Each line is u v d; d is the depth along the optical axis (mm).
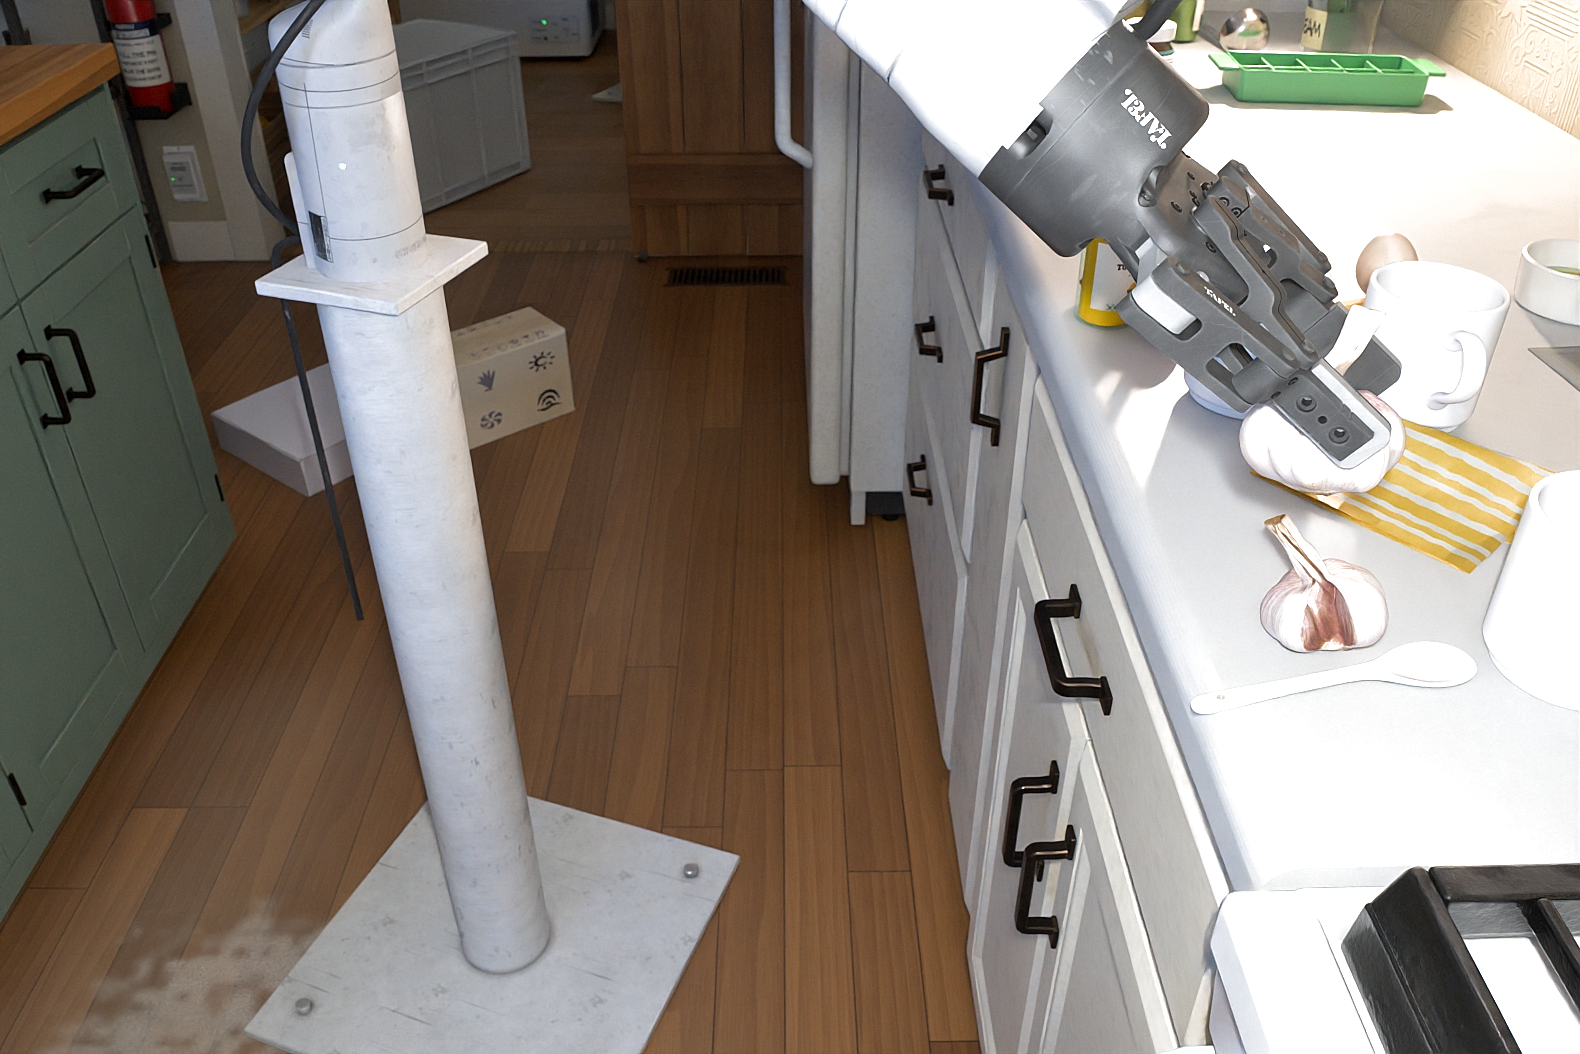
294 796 1778
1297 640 586
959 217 1461
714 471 2500
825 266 2026
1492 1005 409
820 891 1638
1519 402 815
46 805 1586
